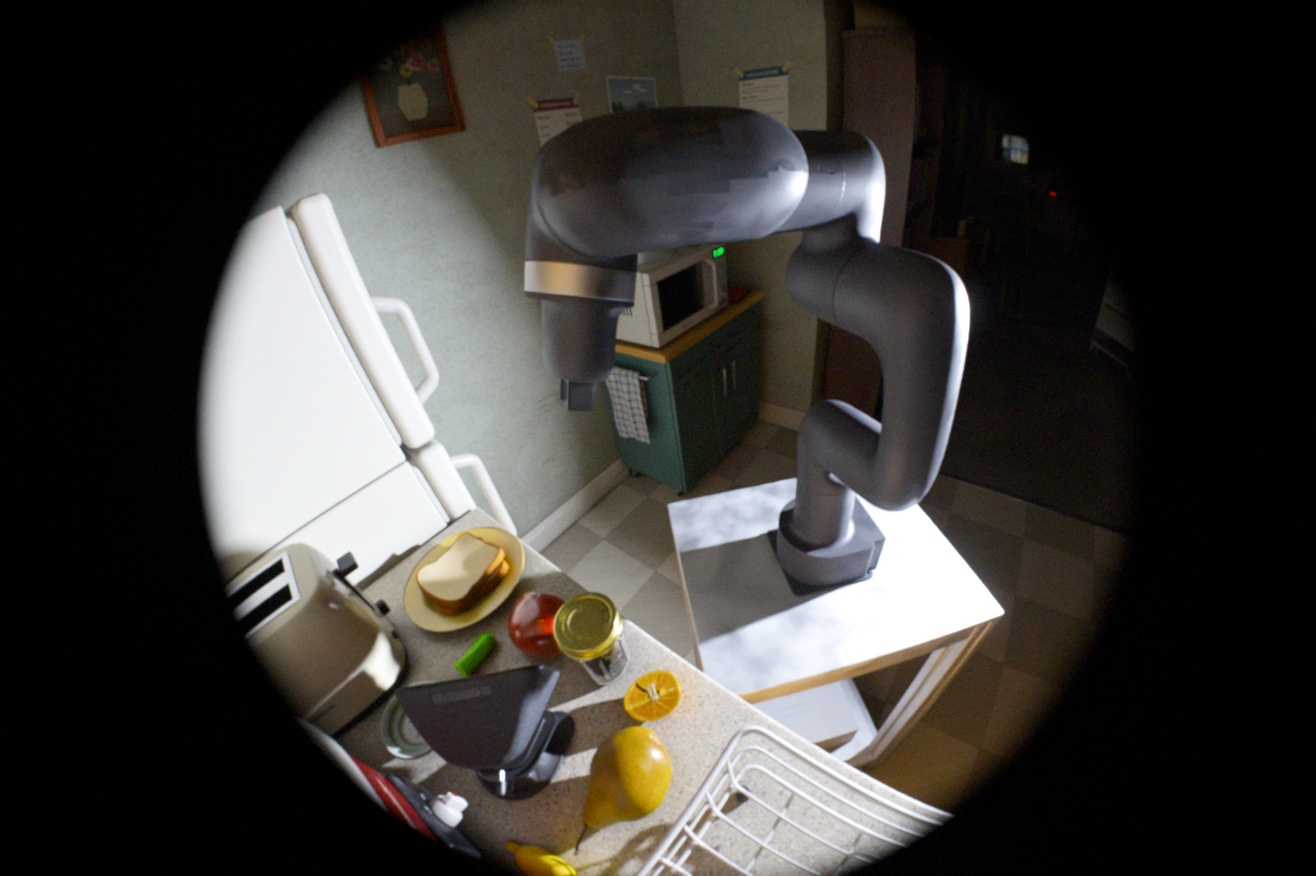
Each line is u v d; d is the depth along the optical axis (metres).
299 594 0.391
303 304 0.466
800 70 1.380
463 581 0.577
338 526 0.572
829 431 0.472
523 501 1.678
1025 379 2.447
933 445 0.358
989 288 3.787
